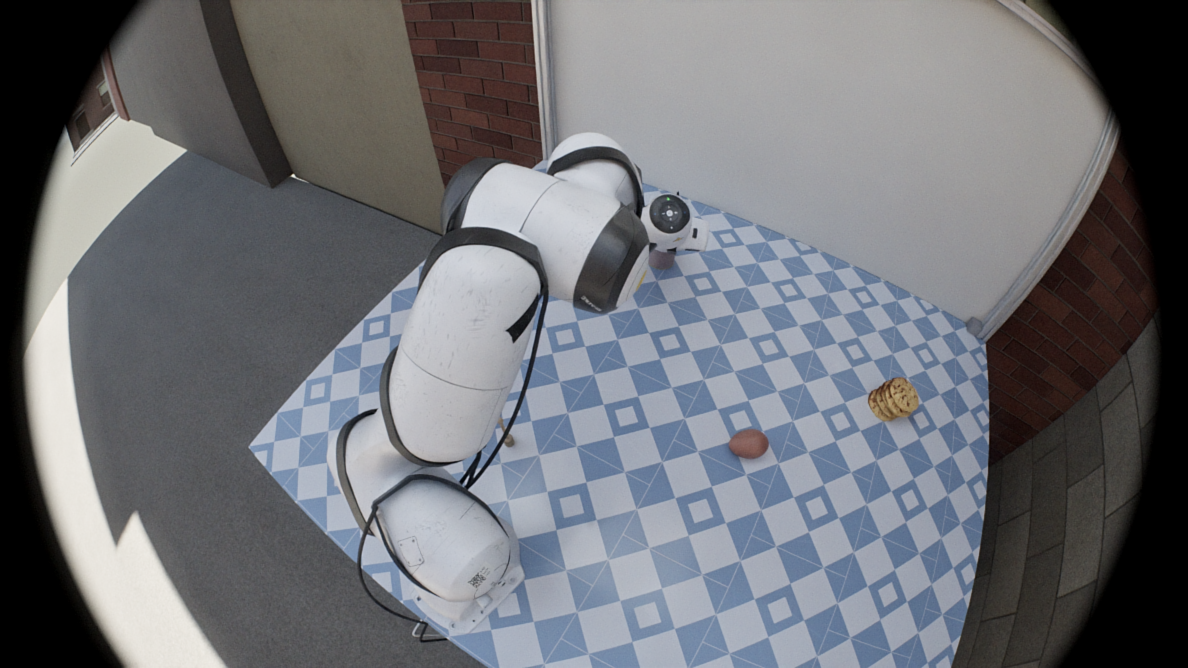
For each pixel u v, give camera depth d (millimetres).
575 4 976
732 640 610
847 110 843
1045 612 614
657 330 995
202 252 2385
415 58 1450
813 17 723
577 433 845
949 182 801
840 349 963
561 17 1026
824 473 784
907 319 1022
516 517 745
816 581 660
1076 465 790
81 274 2452
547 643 615
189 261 2338
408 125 1794
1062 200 598
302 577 1263
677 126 1132
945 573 631
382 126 1891
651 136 1200
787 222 1170
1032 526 912
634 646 612
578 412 872
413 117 1736
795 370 929
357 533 711
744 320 1014
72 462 1311
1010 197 708
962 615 568
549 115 1276
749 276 1102
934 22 562
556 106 1281
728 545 711
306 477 769
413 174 2067
